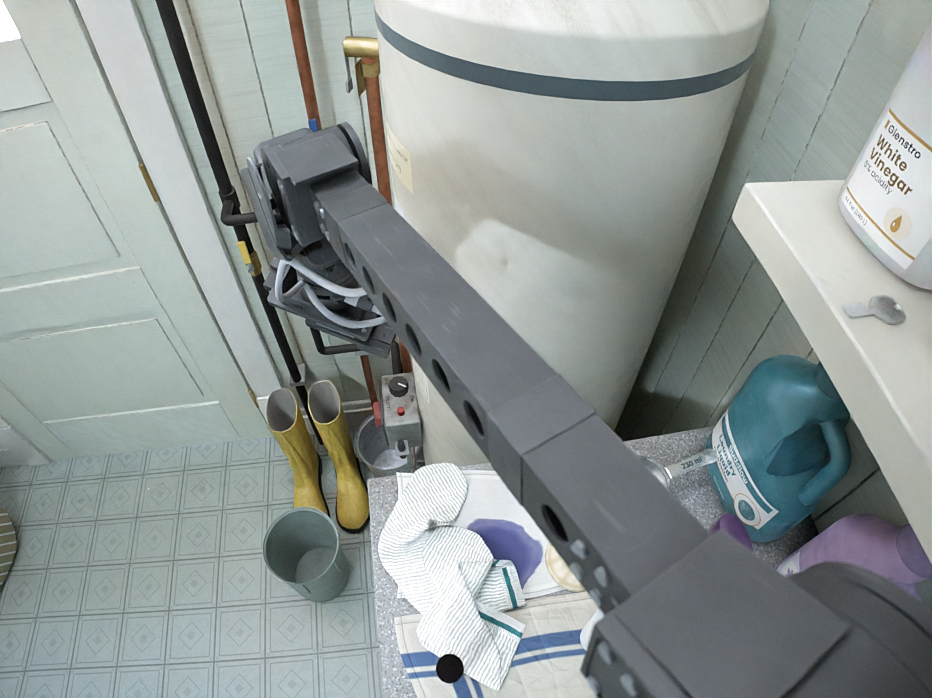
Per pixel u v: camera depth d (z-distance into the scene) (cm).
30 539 159.3
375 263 27.5
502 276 68.1
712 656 12.2
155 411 162.0
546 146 52.9
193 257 119.7
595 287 67.9
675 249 69.9
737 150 80.9
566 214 58.9
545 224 60.3
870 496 60.5
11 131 89.0
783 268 40.9
